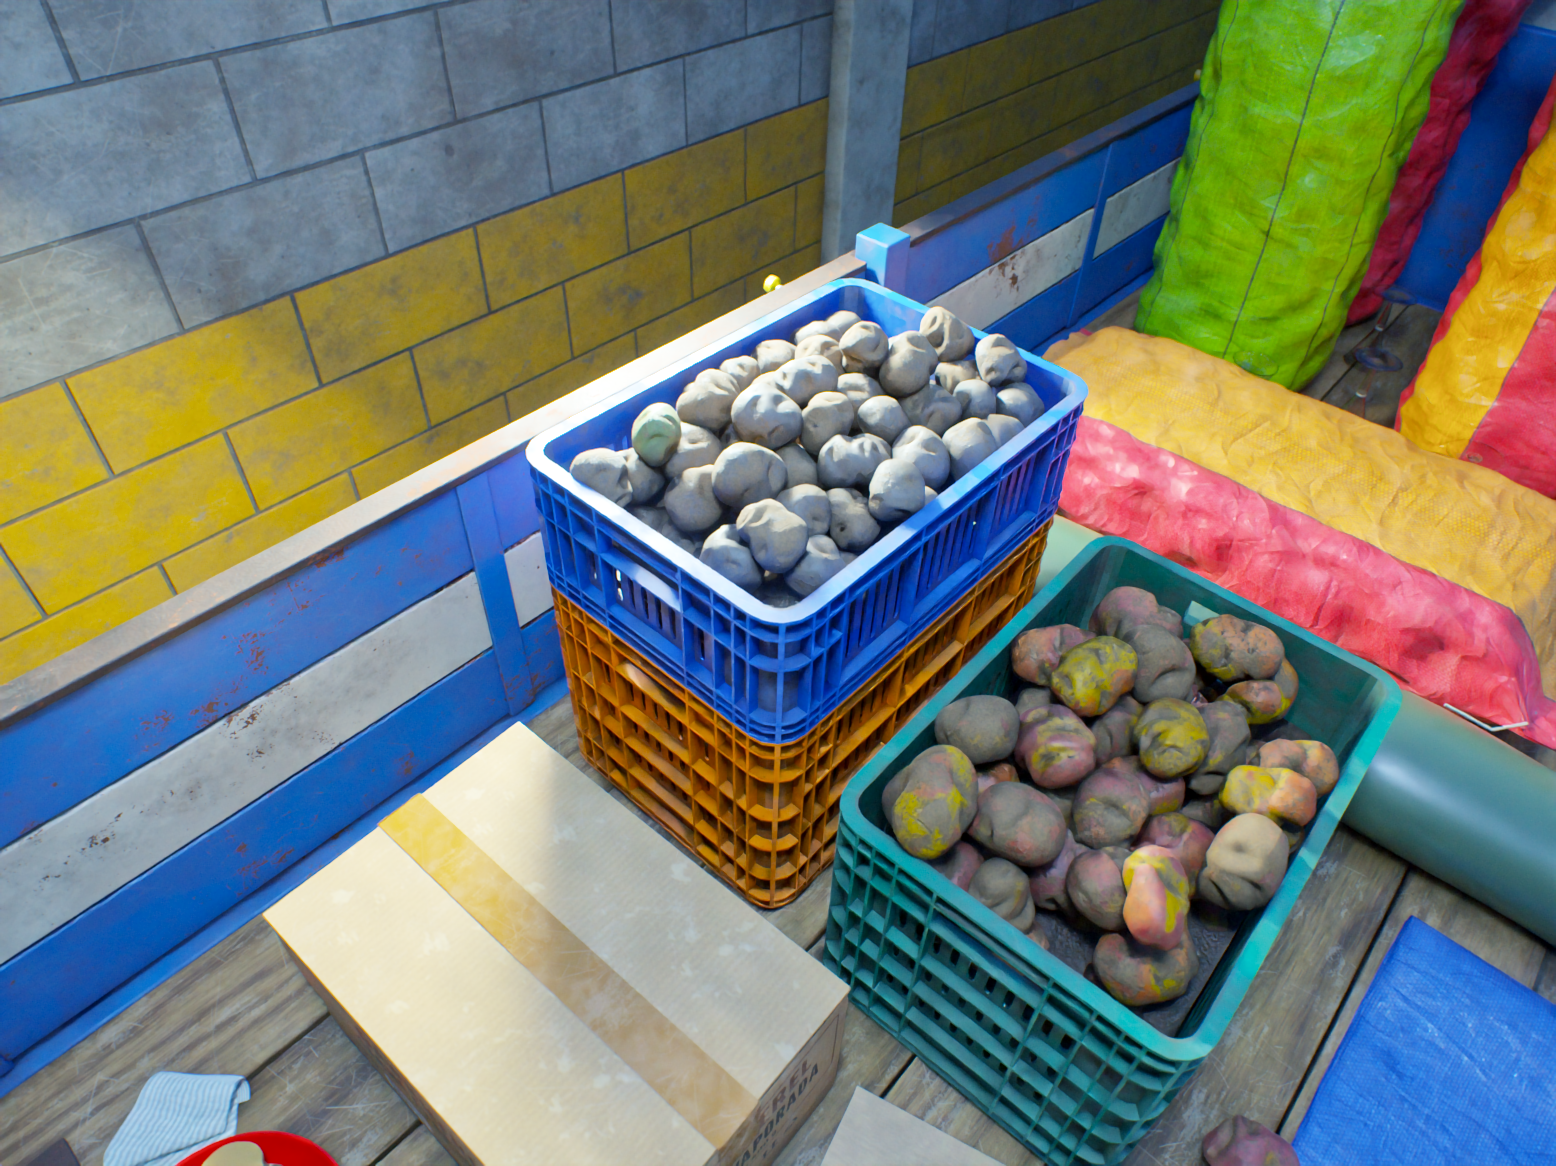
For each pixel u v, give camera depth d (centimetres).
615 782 127.3
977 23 302.5
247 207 171.8
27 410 161.3
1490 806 114.1
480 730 131.6
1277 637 104.1
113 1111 98.8
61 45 142.5
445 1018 85.1
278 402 193.5
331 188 181.2
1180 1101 103.6
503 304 222.4
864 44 260.4
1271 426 158.2
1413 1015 109.8
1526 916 113.4
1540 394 156.3
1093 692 96.8
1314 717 111.9
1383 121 155.9
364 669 111.3
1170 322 191.8
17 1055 102.3
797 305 121.8
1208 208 175.7
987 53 313.9
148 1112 97.3
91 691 88.2
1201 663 104.7
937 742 103.7
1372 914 119.5
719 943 90.9
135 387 172.2
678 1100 81.1
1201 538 148.7
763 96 250.8
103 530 179.8
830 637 91.3
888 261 144.7
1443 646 133.7
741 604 85.6
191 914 109.3
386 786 123.1
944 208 159.8
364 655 110.3
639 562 99.6
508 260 217.7
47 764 88.4
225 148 164.7
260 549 205.9
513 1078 81.8
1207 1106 103.3
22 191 147.0
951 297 170.1
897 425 105.0
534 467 97.9
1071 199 186.2
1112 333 176.3
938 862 91.3
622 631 104.4
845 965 105.2
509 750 105.0
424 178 193.8
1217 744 98.0
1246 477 148.2
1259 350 183.4
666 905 93.3
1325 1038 109.9
